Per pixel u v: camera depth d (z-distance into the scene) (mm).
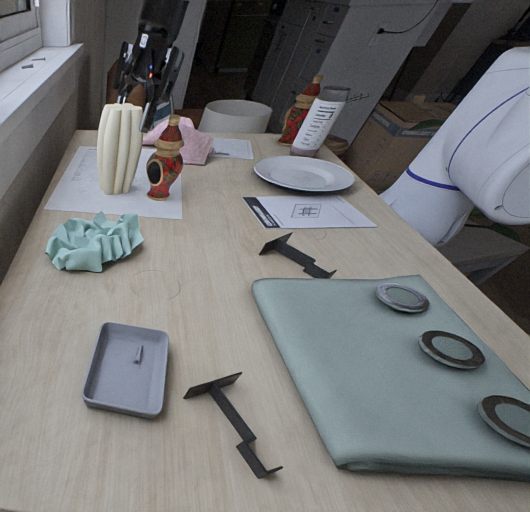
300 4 2805
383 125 1358
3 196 564
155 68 475
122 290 428
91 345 365
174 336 371
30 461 277
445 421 275
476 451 254
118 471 270
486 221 1992
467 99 534
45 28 891
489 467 243
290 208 564
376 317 363
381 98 3983
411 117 1247
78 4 1002
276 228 523
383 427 266
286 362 328
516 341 354
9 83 592
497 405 269
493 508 245
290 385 323
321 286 391
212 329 377
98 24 1506
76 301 416
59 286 437
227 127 1244
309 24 2626
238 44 4836
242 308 400
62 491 260
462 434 266
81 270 460
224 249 488
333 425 270
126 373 332
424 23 2130
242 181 648
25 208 703
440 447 255
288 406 307
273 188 624
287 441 284
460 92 3512
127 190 617
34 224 552
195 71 5424
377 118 1407
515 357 340
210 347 359
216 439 287
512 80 478
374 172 1387
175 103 1983
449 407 284
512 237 982
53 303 414
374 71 2348
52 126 857
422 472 250
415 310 348
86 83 1357
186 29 1716
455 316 340
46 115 734
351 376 305
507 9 3123
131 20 1719
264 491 257
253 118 1209
